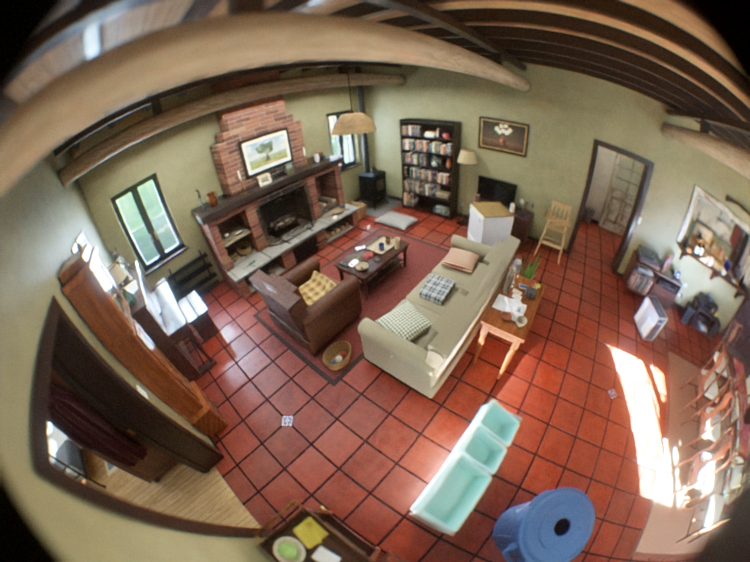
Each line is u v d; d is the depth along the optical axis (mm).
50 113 161
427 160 4800
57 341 668
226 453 2030
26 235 463
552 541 777
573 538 733
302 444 2159
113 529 230
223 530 816
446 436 2136
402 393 2537
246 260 3889
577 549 658
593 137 2734
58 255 864
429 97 4165
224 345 3134
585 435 1810
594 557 770
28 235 485
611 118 2336
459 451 1308
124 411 1100
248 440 2165
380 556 1321
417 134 4542
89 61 184
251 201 3583
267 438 2198
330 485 1848
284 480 1870
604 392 2096
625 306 2969
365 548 1260
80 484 242
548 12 816
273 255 3916
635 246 3039
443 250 4388
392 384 2627
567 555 655
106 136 1816
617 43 649
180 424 1645
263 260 3836
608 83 2025
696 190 1687
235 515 1536
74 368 774
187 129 2766
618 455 1503
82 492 225
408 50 1011
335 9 1189
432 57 1172
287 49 639
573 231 3809
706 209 3270
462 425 2198
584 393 2165
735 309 1433
